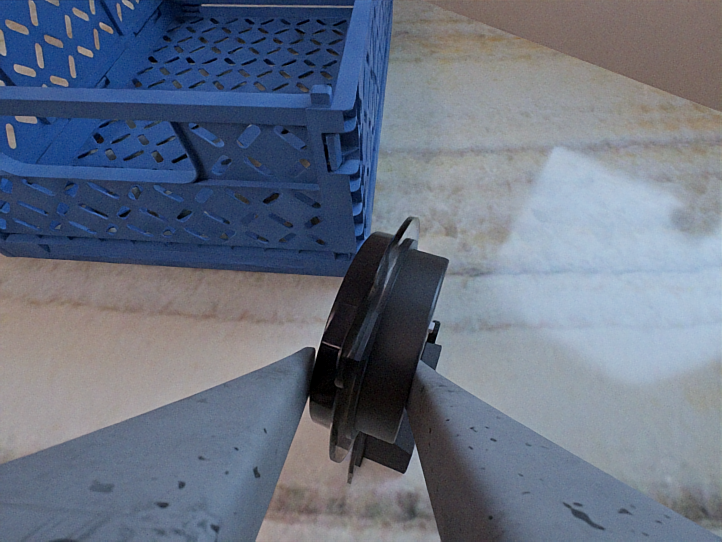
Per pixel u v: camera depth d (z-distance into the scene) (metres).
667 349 0.214
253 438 0.055
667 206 0.269
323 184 0.171
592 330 0.222
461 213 0.271
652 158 0.295
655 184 0.281
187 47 0.387
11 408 0.208
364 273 0.109
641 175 0.286
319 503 0.180
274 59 0.370
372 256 0.113
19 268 0.257
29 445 0.197
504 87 0.349
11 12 0.254
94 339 0.228
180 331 0.229
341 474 0.186
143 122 0.324
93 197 0.201
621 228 0.260
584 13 0.504
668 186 0.279
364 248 0.116
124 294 0.244
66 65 0.297
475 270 0.246
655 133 0.310
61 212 0.272
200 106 0.141
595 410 0.198
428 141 0.313
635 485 0.180
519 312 0.229
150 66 0.370
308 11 0.407
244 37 0.394
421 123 0.325
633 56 0.500
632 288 0.236
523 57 0.374
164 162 0.297
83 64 0.313
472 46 0.388
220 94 0.144
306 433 0.196
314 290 0.241
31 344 0.227
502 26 0.585
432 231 0.264
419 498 0.180
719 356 0.212
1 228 0.237
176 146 0.306
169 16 0.413
